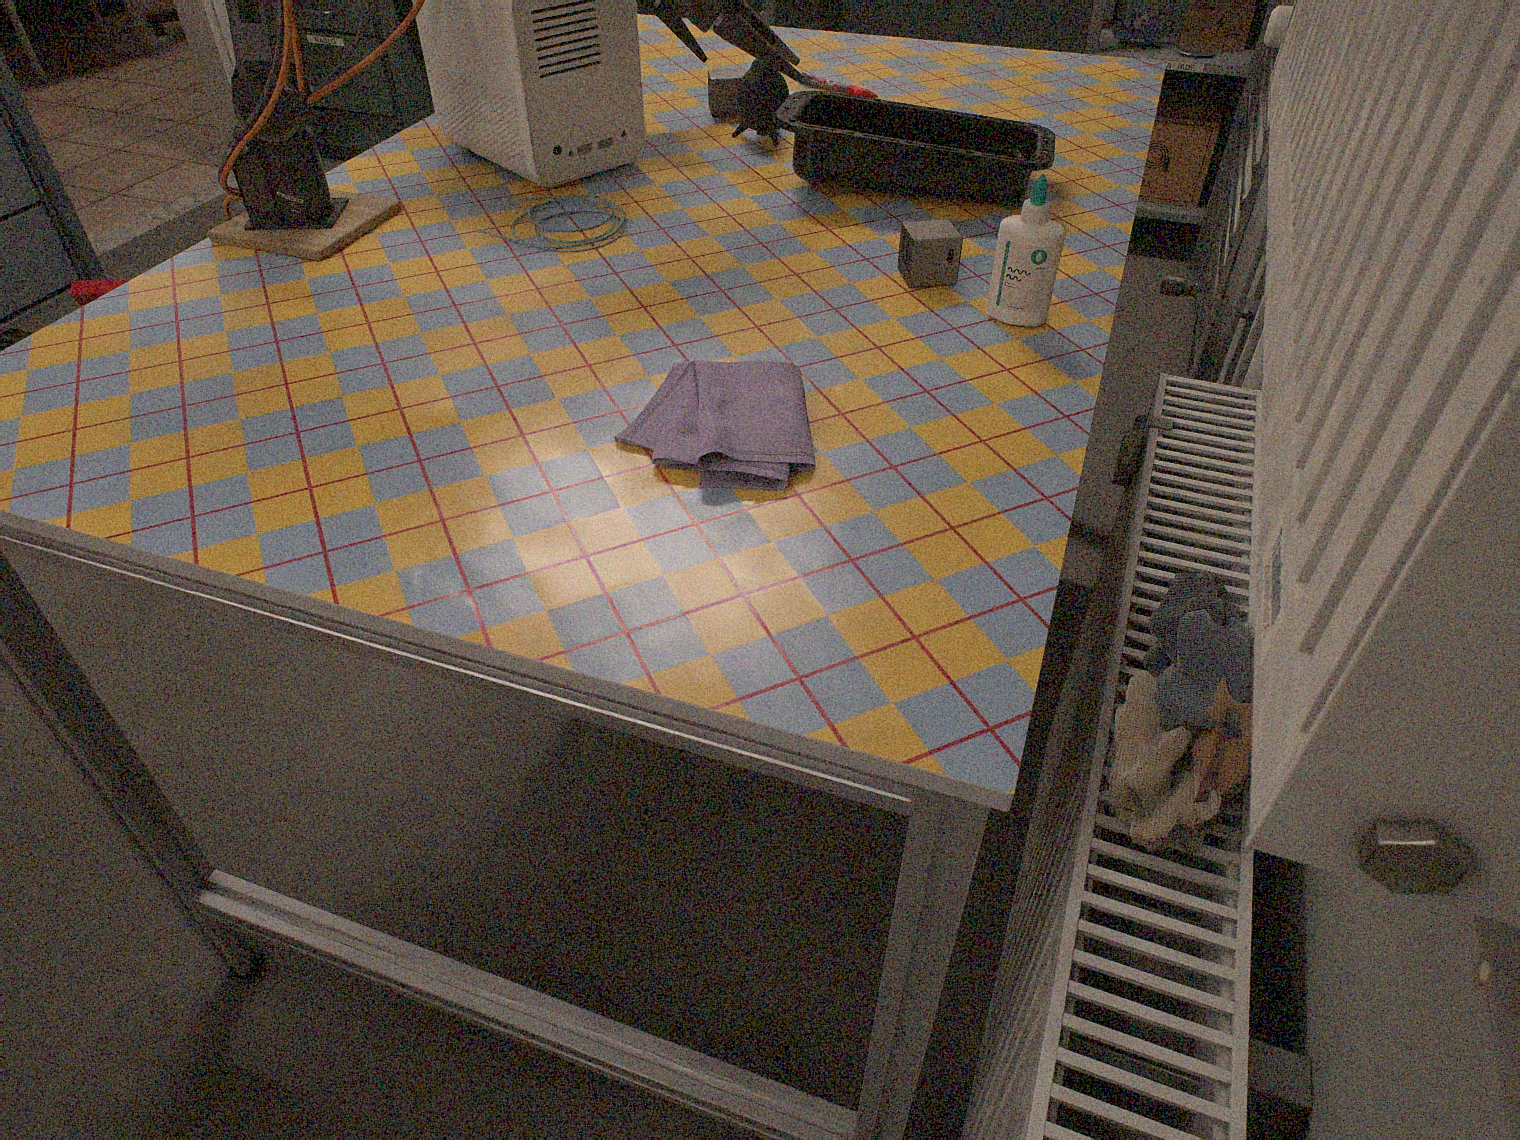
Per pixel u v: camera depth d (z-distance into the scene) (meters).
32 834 1.570
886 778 0.601
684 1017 1.350
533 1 1.067
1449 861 0.259
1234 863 0.614
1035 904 0.873
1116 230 1.108
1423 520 0.224
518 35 1.075
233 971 1.382
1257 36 2.858
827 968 1.400
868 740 0.583
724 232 1.110
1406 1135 0.446
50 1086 1.289
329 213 1.111
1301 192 0.518
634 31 1.165
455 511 0.744
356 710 1.753
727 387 0.833
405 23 1.006
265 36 0.978
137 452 0.803
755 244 1.087
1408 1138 0.443
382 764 1.666
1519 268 0.214
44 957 1.419
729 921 1.453
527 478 0.774
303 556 0.707
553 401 0.855
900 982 0.753
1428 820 0.264
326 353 0.918
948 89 1.482
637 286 1.014
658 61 1.598
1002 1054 0.794
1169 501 0.879
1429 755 0.251
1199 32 2.768
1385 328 0.294
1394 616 0.230
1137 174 1.230
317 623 0.724
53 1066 1.308
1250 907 0.591
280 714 1.748
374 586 0.683
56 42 4.958
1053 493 0.756
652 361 0.904
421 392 0.867
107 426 0.831
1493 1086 0.389
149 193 3.507
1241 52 2.741
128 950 1.426
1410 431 0.247
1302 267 0.458
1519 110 0.229
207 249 1.086
